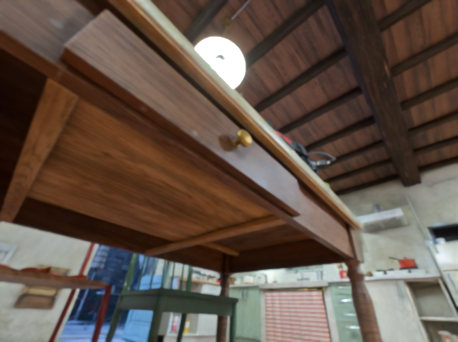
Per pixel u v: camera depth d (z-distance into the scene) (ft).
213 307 2.912
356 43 5.298
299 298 9.815
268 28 5.785
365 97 6.743
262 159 1.502
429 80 6.750
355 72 6.116
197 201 1.648
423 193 10.131
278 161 1.828
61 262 8.617
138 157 1.215
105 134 1.069
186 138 1.024
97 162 1.279
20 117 1.559
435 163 10.012
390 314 7.614
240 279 13.562
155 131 0.951
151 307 2.534
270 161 1.594
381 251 10.168
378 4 5.226
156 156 1.198
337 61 6.184
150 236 3.202
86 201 1.761
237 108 1.359
